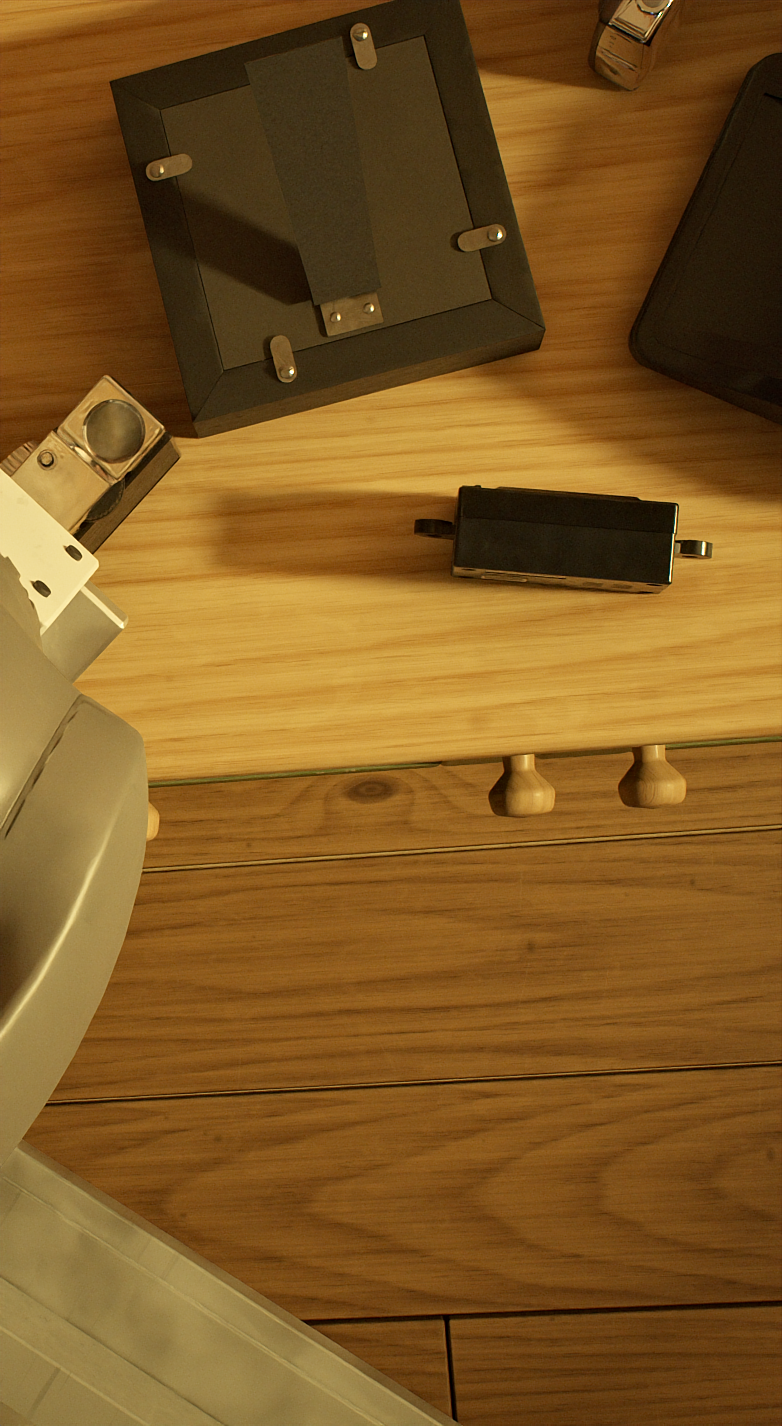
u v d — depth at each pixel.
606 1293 1.579
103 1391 1.383
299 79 0.808
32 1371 1.384
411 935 1.617
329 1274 1.607
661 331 0.853
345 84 0.809
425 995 1.613
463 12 0.892
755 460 0.862
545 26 0.887
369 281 0.846
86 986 0.550
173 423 0.895
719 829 1.612
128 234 0.904
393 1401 1.460
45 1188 1.503
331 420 0.886
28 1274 1.489
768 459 0.861
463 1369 1.589
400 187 0.853
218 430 0.884
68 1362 1.398
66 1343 1.433
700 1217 1.574
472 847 1.635
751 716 0.855
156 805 1.651
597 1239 1.582
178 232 0.864
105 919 0.552
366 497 0.882
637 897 1.597
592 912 1.601
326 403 0.882
